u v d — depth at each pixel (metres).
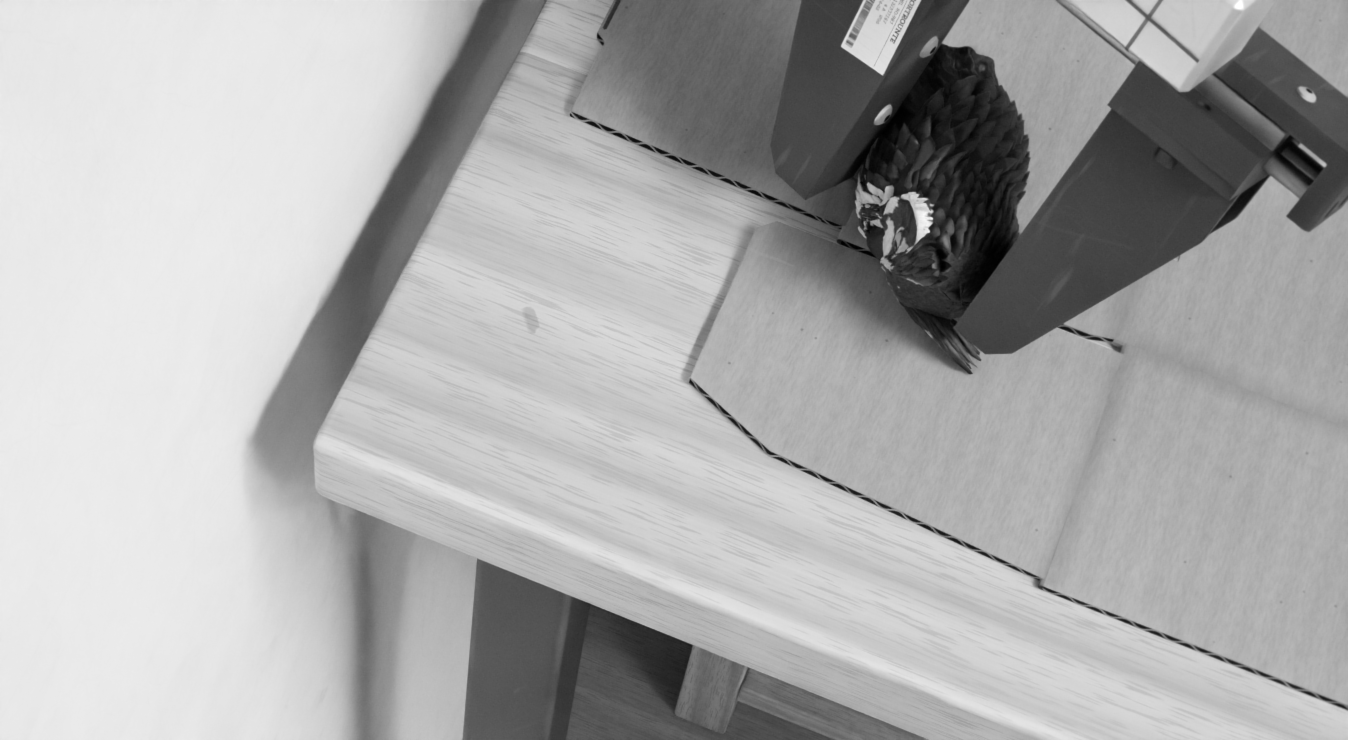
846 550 0.603
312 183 0.596
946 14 0.592
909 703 0.597
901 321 0.632
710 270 0.637
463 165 0.645
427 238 0.633
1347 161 0.536
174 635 0.631
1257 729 0.591
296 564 0.738
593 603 0.617
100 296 0.478
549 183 0.645
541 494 0.602
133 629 0.591
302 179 0.586
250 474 0.644
